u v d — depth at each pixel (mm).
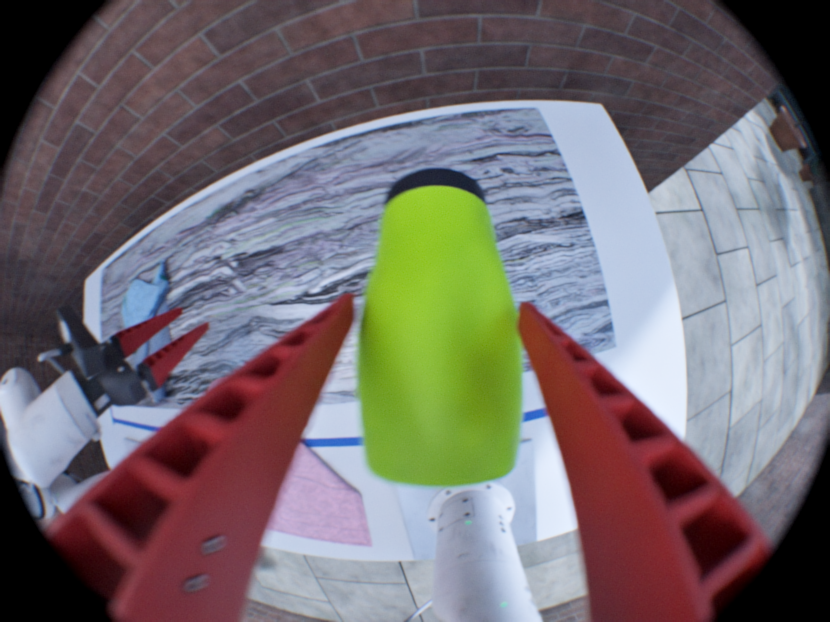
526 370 356
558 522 326
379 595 1076
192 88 276
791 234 838
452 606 134
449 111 404
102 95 150
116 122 226
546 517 330
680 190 1093
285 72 338
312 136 538
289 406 56
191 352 417
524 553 1027
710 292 1023
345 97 446
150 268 453
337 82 400
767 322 900
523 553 1028
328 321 82
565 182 372
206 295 422
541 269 366
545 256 366
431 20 289
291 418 57
